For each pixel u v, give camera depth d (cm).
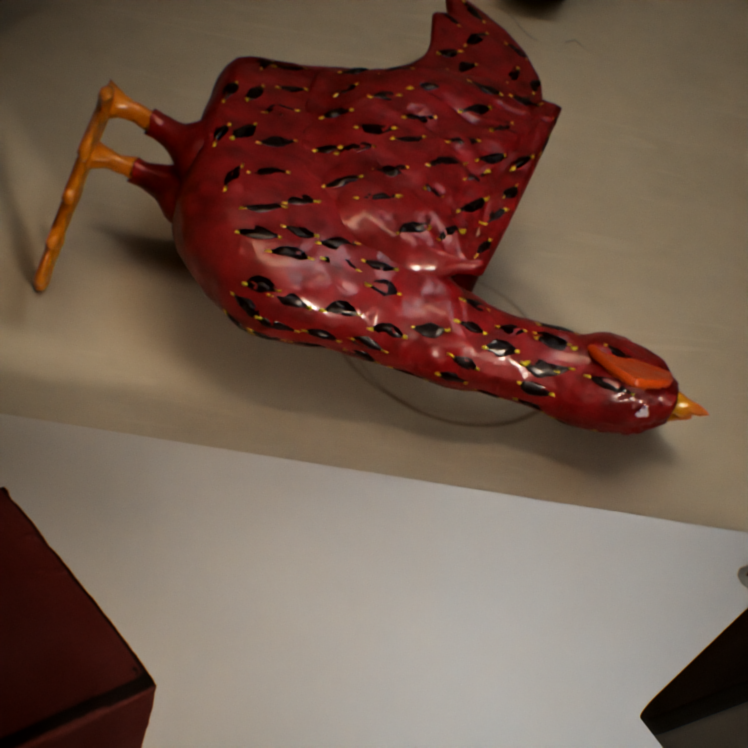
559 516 49.2
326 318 49.9
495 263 57.6
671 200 61.3
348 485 48.4
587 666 46.3
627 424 51.9
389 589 46.5
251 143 51.5
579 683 45.9
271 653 44.5
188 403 51.3
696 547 49.5
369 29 63.8
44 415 50.0
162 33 61.3
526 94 59.1
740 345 57.5
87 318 52.6
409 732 43.9
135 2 62.1
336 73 54.5
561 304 57.0
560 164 61.3
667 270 59.0
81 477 46.7
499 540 48.3
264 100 52.8
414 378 53.7
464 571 47.4
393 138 52.6
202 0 62.9
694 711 17.6
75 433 47.6
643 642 47.1
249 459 48.2
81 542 45.5
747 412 55.7
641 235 59.9
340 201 51.1
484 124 54.3
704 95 65.4
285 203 50.5
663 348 56.7
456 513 48.5
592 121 63.1
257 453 50.7
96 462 47.1
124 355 52.0
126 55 60.2
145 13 61.8
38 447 47.1
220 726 43.0
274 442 51.1
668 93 65.0
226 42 61.7
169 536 46.1
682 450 54.1
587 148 62.1
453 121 53.8
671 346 56.8
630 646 46.9
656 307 57.8
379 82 54.0
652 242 59.7
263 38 62.3
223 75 53.5
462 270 51.1
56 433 47.5
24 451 46.9
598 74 64.9
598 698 45.7
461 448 52.4
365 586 46.4
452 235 51.3
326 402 52.4
